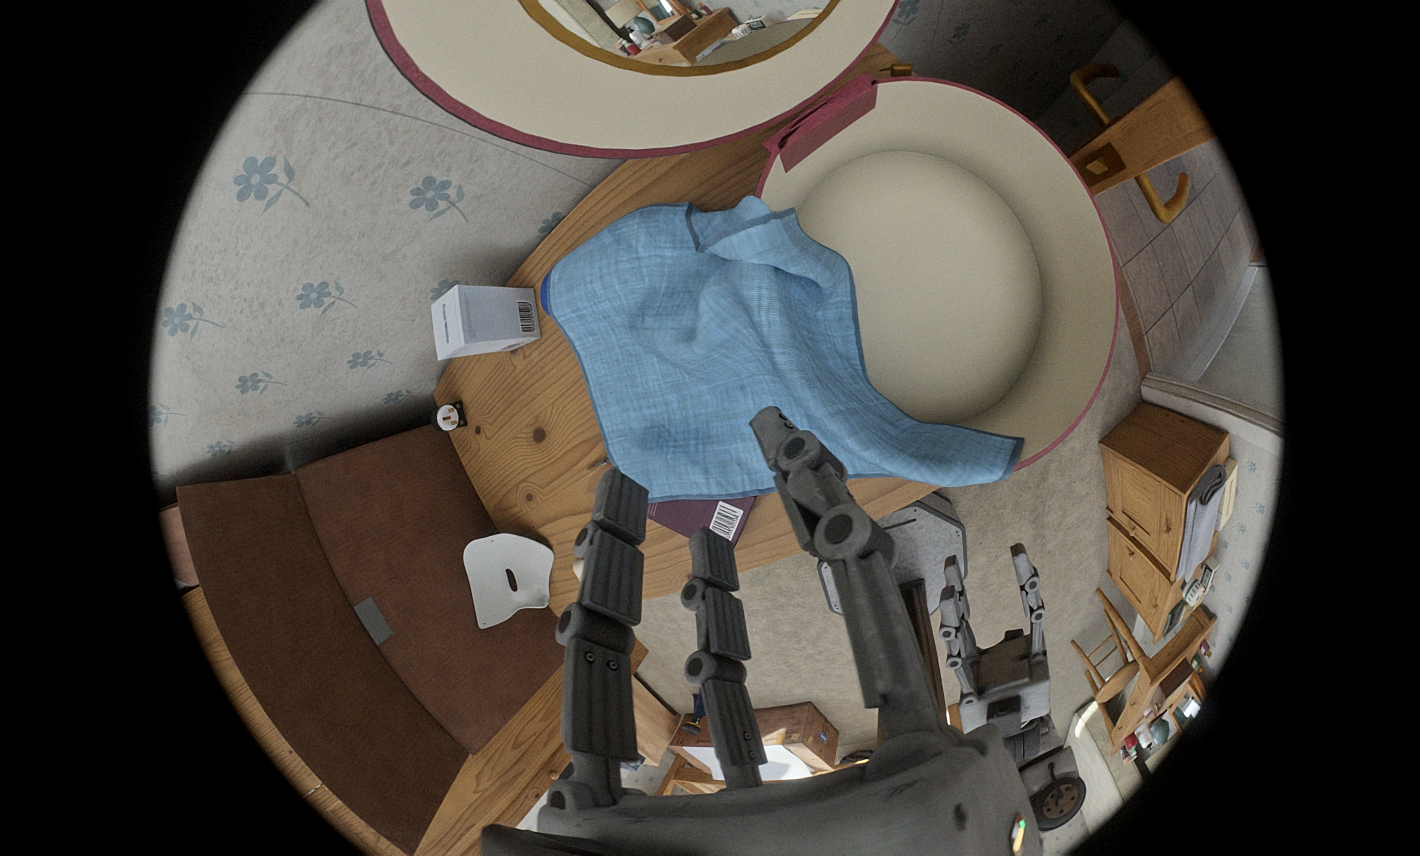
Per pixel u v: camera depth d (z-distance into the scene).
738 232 0.182
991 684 0.180
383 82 0.081
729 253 0.190
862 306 0.271
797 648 1.440
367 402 0.384
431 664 0.295
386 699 0.194
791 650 1.452
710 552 0.155
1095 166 0.113
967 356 0.250
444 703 0.271
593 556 0.106
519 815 0.411
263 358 0.144
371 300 0.250
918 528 0.921
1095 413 0.842
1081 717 0.783
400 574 0.334
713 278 0.220
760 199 0.178
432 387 0.515
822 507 0.091
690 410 0.342
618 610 0.096
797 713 1.442
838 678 1.411
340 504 0.292
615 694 0.074
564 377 0.384
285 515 0.191
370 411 0.409
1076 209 0.126
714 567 0.148
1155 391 0.619
